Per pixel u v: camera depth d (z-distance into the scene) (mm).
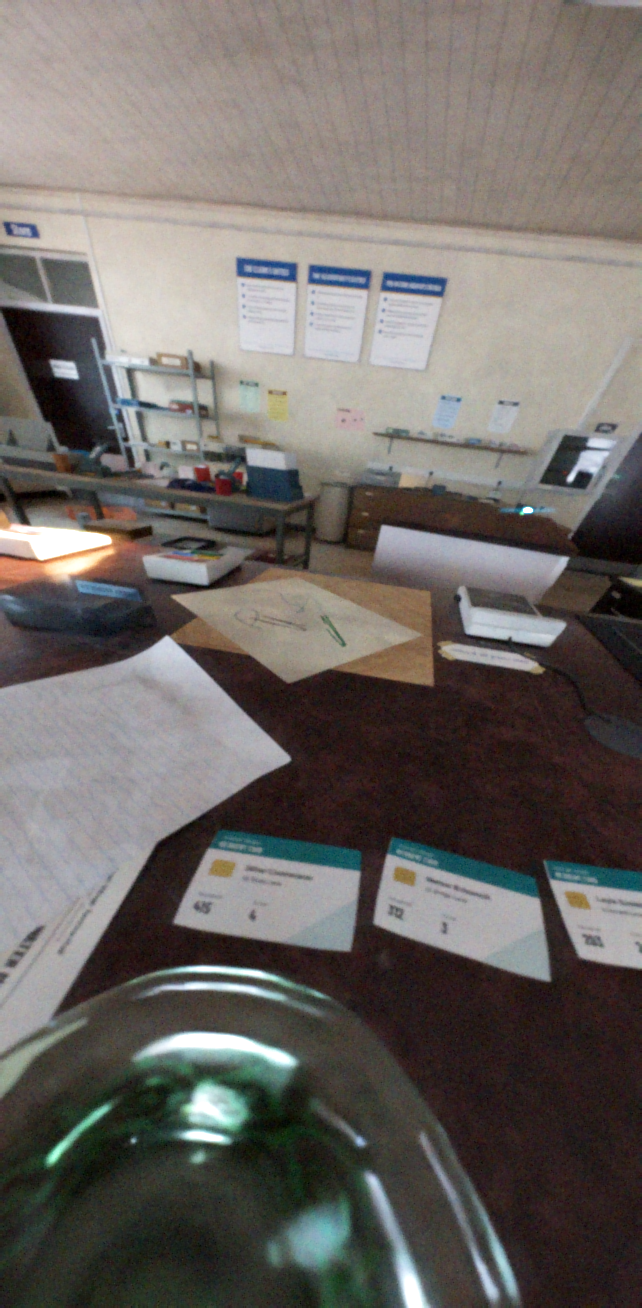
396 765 264
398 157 2007
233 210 2626
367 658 395
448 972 160
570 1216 110
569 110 1631
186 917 165
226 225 2678
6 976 142
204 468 2259
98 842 187
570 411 3130
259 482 1921
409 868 197
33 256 3034
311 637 423
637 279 2551
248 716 292
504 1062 138
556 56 1429
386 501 3409
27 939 152
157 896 173
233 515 3682
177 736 263
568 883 200
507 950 169
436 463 3587
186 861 188
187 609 454
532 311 2744
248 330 3091
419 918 177
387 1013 146
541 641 465
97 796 212
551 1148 121
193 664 329
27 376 3634
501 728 316
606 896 197
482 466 3540
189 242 2781
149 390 3543
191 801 216
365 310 2885
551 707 354
